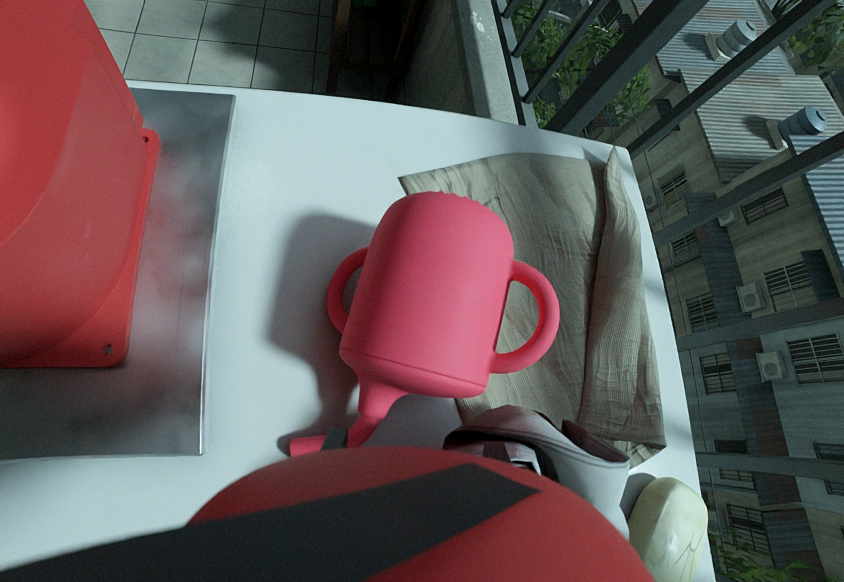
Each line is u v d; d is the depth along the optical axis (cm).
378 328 16.1
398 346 15.6
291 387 20.2
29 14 12.8
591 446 16.9
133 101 18.9
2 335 13.0
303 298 21.7
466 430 17.6
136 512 16.4
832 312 23.8
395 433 21.0
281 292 21.4
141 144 18.3
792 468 25.6
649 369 25.0
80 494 15.9
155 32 116.0
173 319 18.2
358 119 26.1
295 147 24.1
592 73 46.1
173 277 18.7
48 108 12.1
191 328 18.3
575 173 30.2
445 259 16.3
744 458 29.0
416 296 16.0
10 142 11.4
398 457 5.3
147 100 20.8
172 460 17.5
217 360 19.5
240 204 22.1
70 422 15.6
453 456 5.5
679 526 21.6
